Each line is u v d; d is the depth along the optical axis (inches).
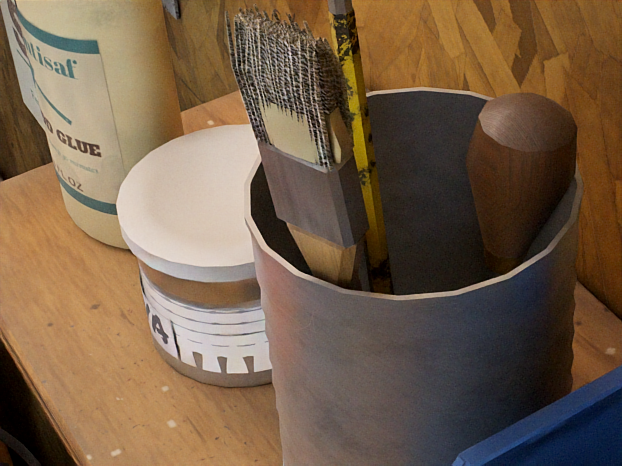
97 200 23.77
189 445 21.05
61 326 23.13
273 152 15.57
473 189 17.19
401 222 20.45
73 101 22.57
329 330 16.92
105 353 22.60
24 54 53.09
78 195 24.03
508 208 16.97
